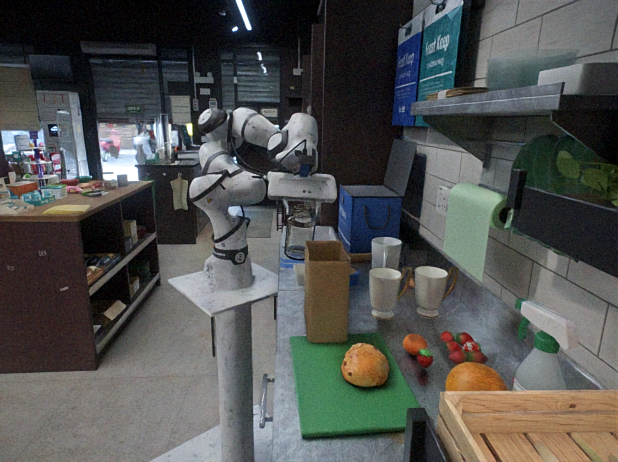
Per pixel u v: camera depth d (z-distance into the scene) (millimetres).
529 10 872
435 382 800
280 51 6116
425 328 1007
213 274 1381
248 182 1319
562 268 766
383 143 1792
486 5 1054
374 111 1755
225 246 1335
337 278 875
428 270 1095
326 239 1741
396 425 671
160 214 4433
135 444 1756
